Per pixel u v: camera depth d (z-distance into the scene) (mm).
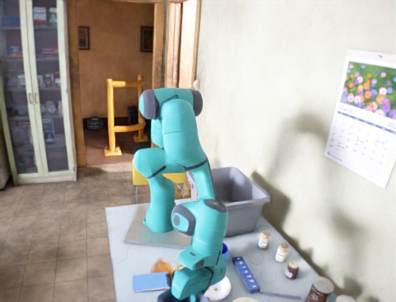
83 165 3610
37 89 2685
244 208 1274
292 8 1212
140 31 4919
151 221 1299
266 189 1548
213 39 2056
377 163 884
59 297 1744
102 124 5167
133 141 4633
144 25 4899
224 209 777
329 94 1068
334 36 1008
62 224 2471
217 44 1998
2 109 2635
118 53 4947
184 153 834
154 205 1261
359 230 972
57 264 2017
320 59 1092
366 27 870
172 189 1244
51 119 2857
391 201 844
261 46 1480
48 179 3139
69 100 3014
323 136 1119
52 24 2611
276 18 1331
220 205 785
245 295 1005
